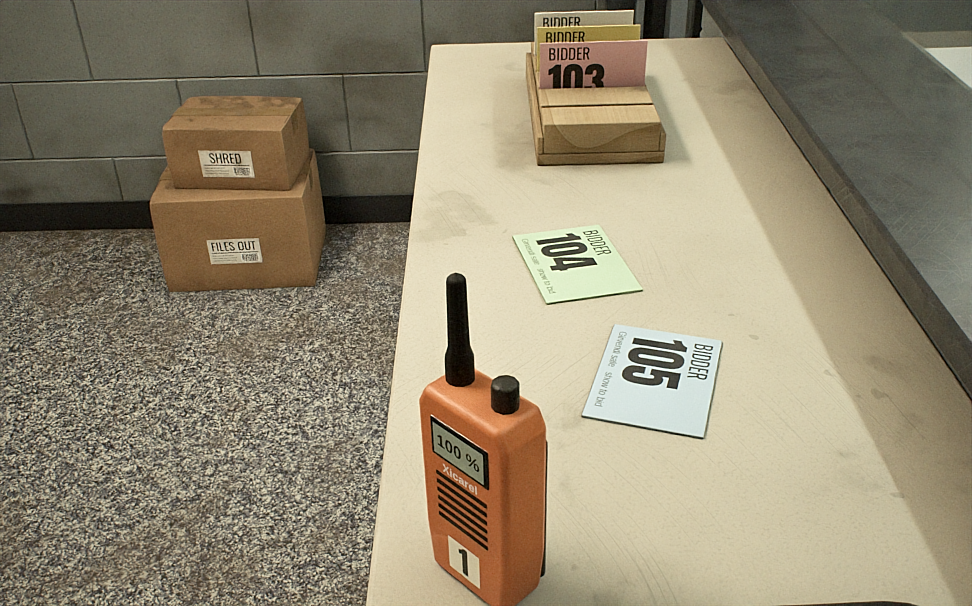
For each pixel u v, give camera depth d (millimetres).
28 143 2639
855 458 563
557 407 610
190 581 1682
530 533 454
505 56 1170
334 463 1925
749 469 558
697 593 484
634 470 560
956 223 682
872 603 440
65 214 2749
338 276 2526
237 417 2053
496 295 721
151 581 1684
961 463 558
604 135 890
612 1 2275
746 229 796
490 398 431
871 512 527
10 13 2439
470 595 487
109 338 2314
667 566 499
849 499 536
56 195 2724
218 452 1961
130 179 2696
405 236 2697
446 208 841
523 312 701
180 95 2561
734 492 543
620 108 912
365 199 2724
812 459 564
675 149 931
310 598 1644
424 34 2472
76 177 2693
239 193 2365
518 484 429
